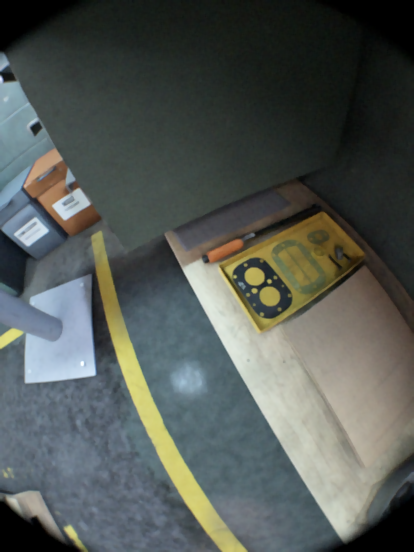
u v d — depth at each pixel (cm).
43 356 65.3
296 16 12.4
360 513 15.7
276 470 40.2
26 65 8.3
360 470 23.0
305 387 36.4
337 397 31.9
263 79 22.5
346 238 51.0
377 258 48.1
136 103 19.7
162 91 19.7
